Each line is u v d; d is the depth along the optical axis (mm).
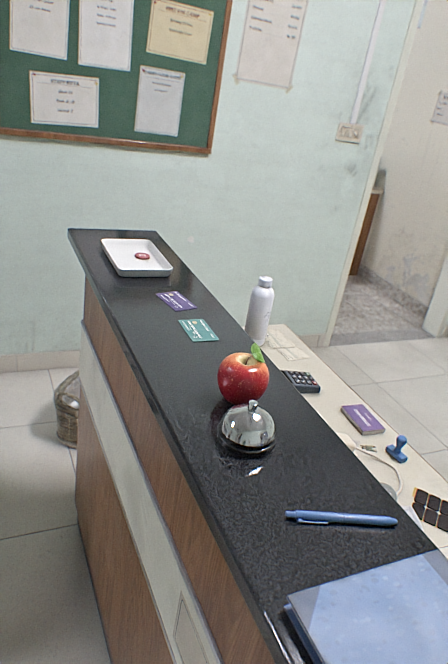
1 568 1736
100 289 1142
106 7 2122
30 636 1559
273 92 2571
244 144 2635
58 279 2576
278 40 2465
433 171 4058
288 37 2477
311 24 2492
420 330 3995
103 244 1320
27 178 2312
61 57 2140
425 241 4162
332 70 2639
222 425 751
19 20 2029
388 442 1375
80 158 2360
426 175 4121
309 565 595
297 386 1493
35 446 2256
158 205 2604
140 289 1173
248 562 585
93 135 2324
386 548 634
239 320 3127
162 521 964
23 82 2129
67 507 1998
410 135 4247
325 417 1428
